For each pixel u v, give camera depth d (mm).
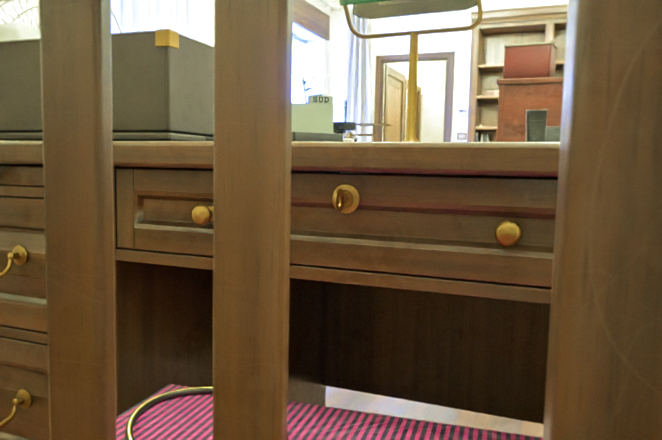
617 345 166
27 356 819
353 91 7681
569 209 168
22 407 828
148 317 809
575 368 169
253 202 207
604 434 169
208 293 939
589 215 165
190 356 904
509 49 1305
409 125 1203
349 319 1354
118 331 756
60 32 225
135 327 785
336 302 1364
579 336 168
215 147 210
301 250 641
